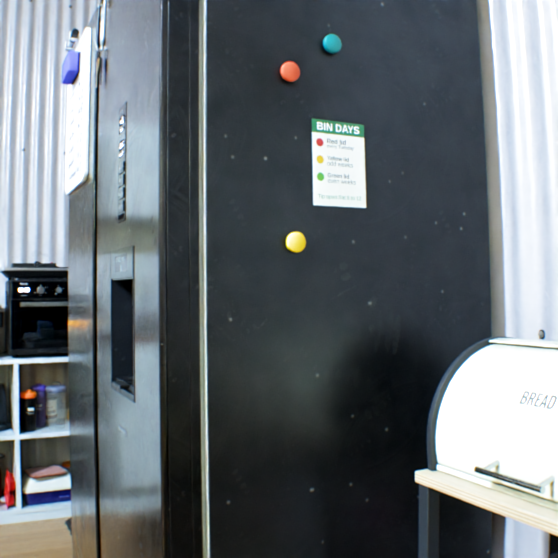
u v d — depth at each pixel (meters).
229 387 0.946
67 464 3.390
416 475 0.918
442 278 1.131
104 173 1.278
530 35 1.150
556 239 1.086
